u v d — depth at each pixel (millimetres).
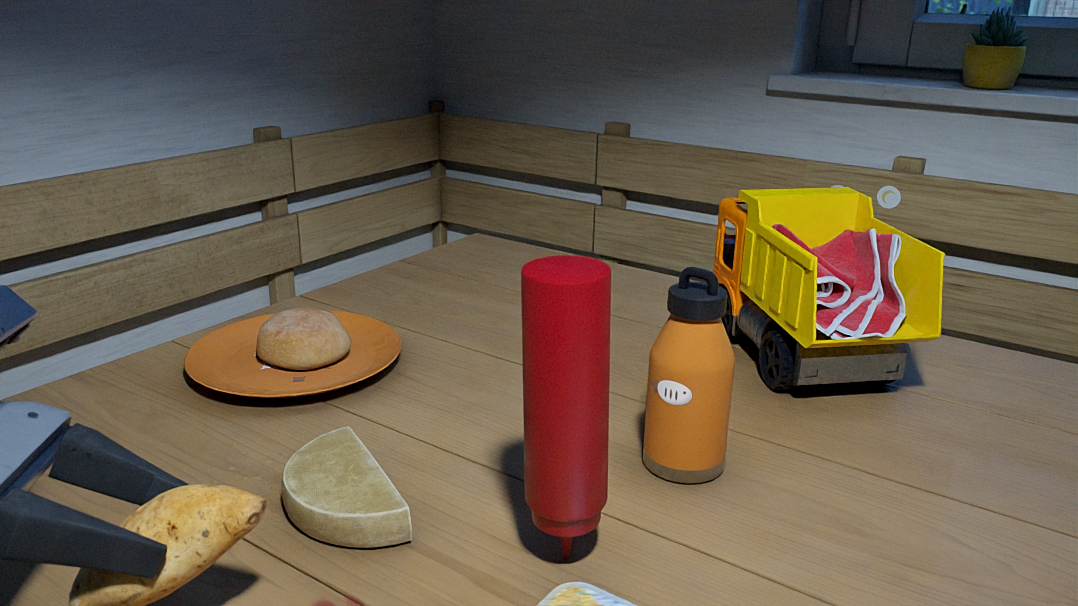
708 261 1603
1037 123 1285
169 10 1378
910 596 562
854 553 603
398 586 563
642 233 1667
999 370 892
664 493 670
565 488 542
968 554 604
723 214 945
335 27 1660
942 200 1342
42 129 1258
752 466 709
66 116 1282
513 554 596
